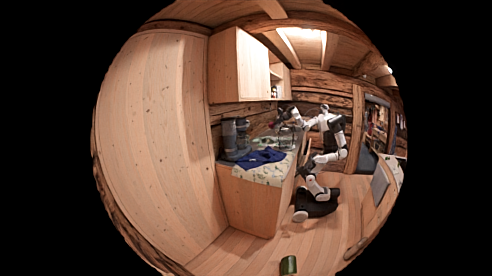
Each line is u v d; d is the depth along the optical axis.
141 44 0.280
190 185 0.859
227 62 0.762
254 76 0.954
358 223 0.851
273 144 1.448
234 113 1.309
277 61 1.620
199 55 0.751
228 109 1.220
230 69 0.769
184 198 0.802
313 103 2.245
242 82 0.819
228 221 1.338
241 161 1.080
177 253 0.605
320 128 1.160
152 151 0.579
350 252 0.382
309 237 1.029
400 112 0.693
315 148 2.441
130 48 0.205
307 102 2.295
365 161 2.369
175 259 0.544
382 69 0.514
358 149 1.867
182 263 0.594
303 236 1.072
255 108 1.713
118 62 0.170
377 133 2.181
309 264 0.619
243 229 1.257
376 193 0.694
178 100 0.704
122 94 0.325
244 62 0.802
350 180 1.867
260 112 1.853
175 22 0.416
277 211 0.932
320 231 1.063
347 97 1.813
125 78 0.305
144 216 0.457
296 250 0.892
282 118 1.286
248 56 0.835
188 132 0.819
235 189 1.072
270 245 1.037
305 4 0.280
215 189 1.121
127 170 0.409
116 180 0.316
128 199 0.375
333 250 0.668
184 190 0.806
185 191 0.814
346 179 1.939
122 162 0.379
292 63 1.771
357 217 0.971
